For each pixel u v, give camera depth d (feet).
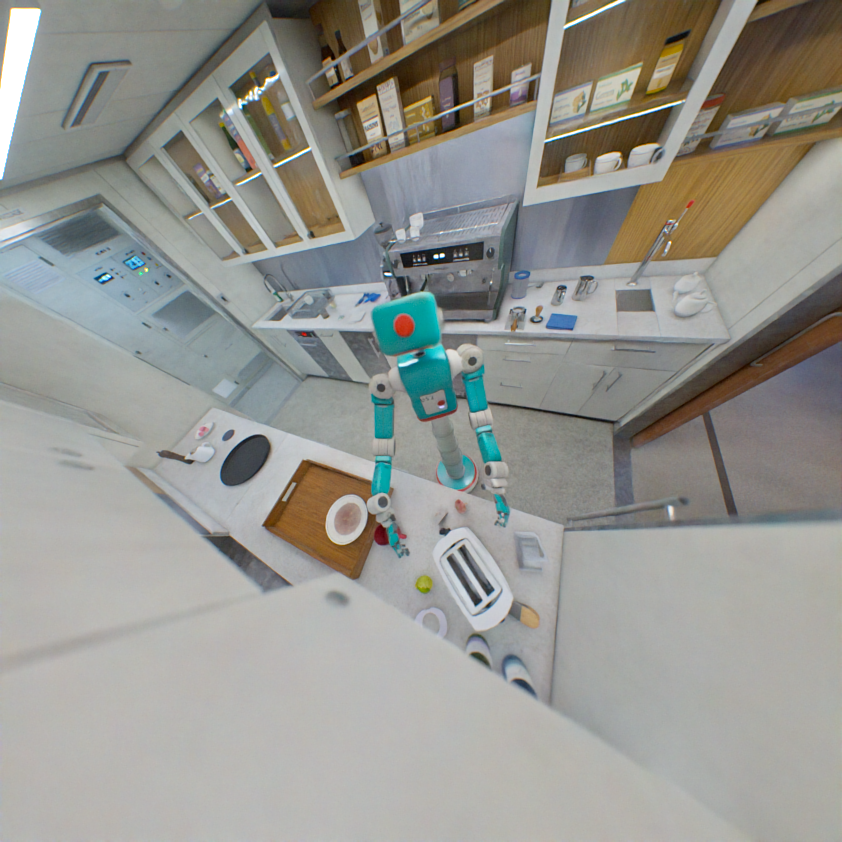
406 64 2.906
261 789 0.293
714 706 0.696
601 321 3.659
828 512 0.582
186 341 8.522
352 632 0.690
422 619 2.141
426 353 1.869
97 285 6.453
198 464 4.336
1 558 0.455
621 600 1.221
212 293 6.533
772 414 4.780
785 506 3.961
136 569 0.579
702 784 0.677
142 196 4.993
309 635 0.604
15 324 3.033
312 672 0.497
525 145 3.169
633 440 5.166
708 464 4.599
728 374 3.139
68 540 0.578
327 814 0.295
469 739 0.488
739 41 2.118
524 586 2.102
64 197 4.173
